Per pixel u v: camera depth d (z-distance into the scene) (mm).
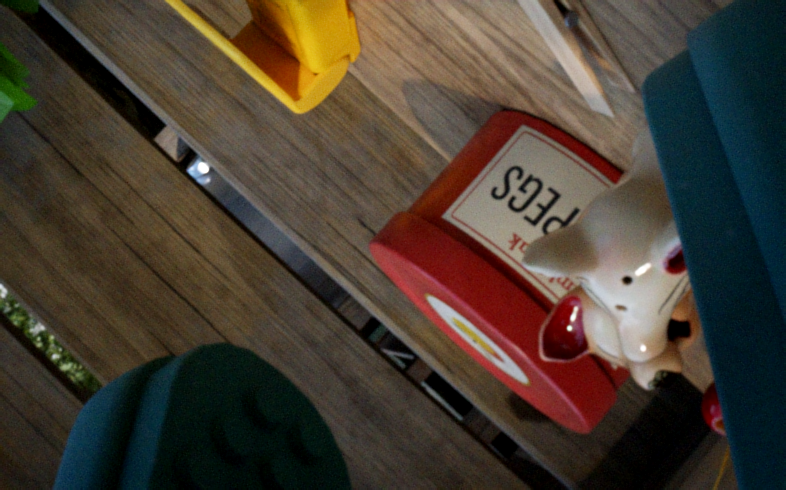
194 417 66
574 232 216
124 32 655
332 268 627
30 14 5141
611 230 210
